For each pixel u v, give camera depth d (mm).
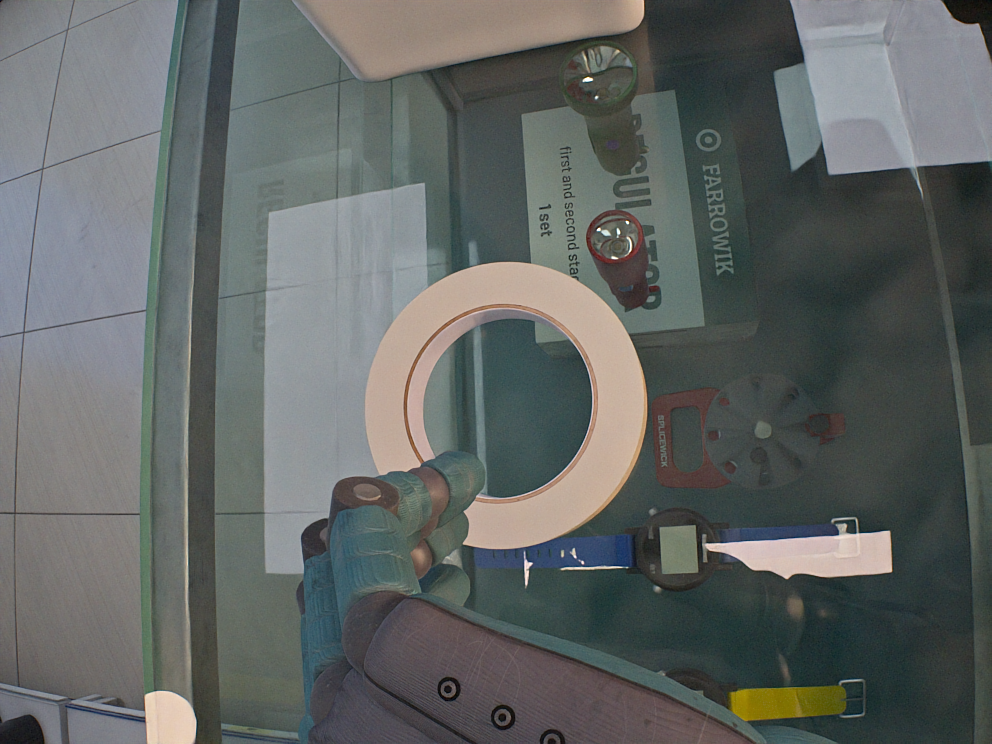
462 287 301
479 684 101
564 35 316
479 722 99
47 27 1887
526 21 308
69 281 1666
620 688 97
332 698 120
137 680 1433
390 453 299
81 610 1505
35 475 1606
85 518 1537
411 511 150
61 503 1567
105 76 1756
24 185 1785
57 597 1532
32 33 1907
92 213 1679
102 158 1702
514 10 300
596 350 280
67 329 1642
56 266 1690
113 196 1666
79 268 1662
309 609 141
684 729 92
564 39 320
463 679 101
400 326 306
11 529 1607
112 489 1526
